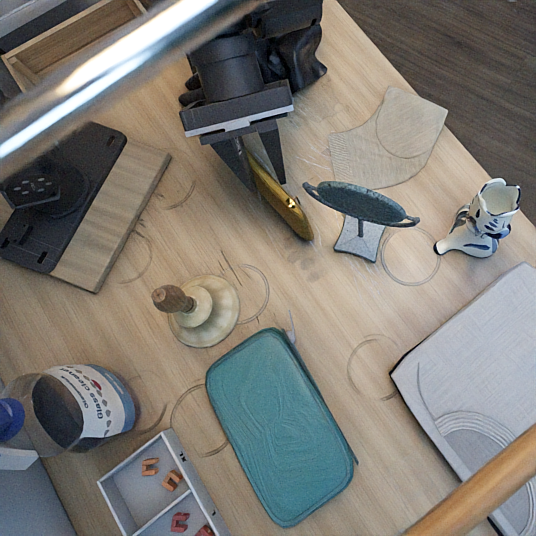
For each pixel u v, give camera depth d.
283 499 0.549
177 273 0.654
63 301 0.644
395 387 0.610
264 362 0.592
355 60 0.750
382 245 0.663
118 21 1.510
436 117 0.705
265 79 0.701
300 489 0.552
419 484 0.579
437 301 0.641
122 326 0.634
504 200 0.563
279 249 0.663
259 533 0.565
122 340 0.629
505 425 0.554
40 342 0.629
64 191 0.621
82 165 0.673
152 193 0.688
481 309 0.593
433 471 0.582
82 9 1.492
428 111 0.706
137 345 0.627
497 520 0.530
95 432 0.505
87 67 0.053
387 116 0.714
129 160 0.685
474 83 1.689
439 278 0.650
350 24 0.770
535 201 1.560
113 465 0.587
